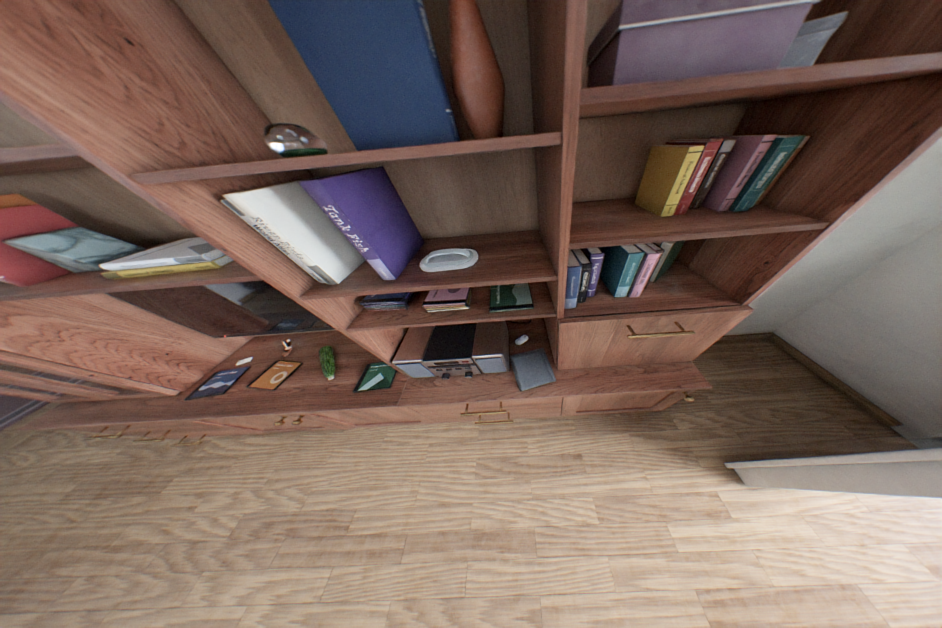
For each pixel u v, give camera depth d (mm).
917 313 831
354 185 399
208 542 813
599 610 633
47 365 622
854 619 591
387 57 277
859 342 990
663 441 959
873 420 961
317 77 319
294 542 795
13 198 477
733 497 800
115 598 722
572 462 924
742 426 982
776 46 238
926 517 726
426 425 1094
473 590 678
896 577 638
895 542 689
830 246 821
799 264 890
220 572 750
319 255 456
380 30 259
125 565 781
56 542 846
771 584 645
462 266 499
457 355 711
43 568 791
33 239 456
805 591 632
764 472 736
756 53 242
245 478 970
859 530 715
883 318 913
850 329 1012
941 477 403
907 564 655
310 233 443
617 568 691
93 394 789
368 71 294
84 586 748
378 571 724
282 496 907
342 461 994
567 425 1043
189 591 721
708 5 217
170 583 739
